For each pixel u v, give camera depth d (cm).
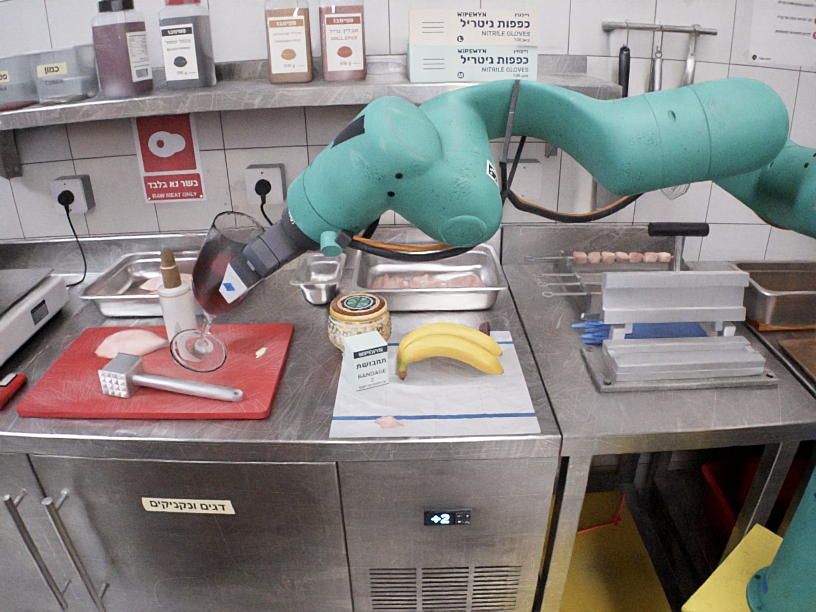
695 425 87.7
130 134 134.4
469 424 90.2
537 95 50.3
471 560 99.5
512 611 106.6
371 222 51.3
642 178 47.0
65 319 124.7
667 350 102.1
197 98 106.0
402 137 43.6
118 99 106.0
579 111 47.8
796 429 87.1
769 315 111.2
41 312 117.6
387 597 104.3
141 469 90.5
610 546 148.4
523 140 56.9
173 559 100.4
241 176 139.5
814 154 47.1
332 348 111.8
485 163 49.5
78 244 139.4
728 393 94.8
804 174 46.9
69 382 99.2
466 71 107.0
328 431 89.4
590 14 122.4
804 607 61.9
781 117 43.5
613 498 164.2
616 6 121.4
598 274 128.8
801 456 156.5
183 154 136.0
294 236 53.8
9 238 146.1
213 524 95.8
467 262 142.9
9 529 98.6
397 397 97.0
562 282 132.9
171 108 106.7
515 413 92.3
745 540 78.7
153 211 143.3
